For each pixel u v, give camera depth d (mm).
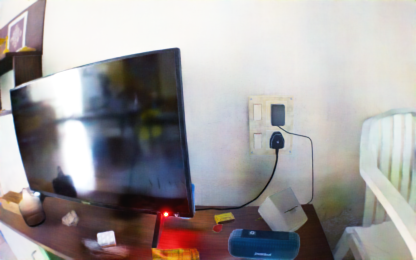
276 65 644
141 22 662
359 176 693
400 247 419
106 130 546
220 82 683
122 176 576
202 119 723
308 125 677
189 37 658
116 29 679
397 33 528
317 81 637
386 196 360
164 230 610
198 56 671
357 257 493
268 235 466
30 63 682
